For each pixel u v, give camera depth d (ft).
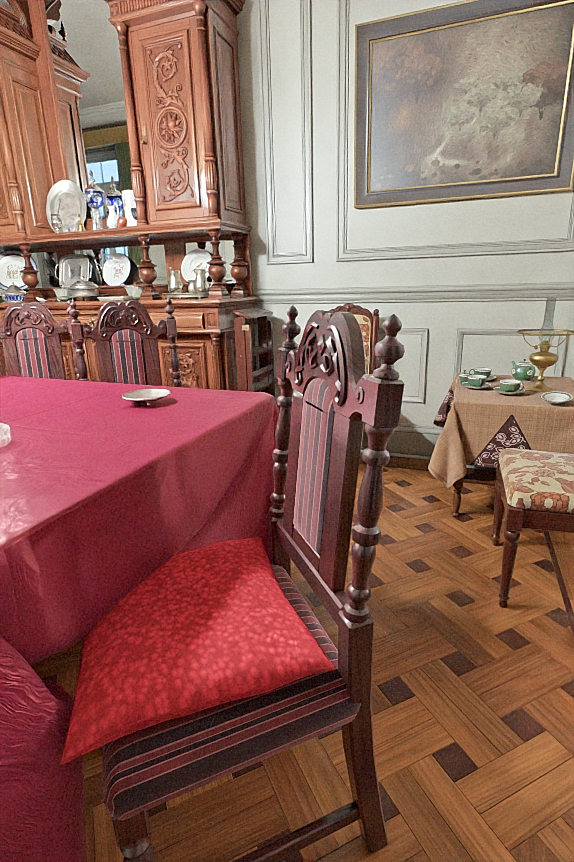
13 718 2.147
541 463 5.541
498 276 8.665
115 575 2.842
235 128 9.119
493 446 6.948
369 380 2.262
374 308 9.604
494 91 7.844
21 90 10.055
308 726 2.554
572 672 4.527
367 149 8.720
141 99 8.782
